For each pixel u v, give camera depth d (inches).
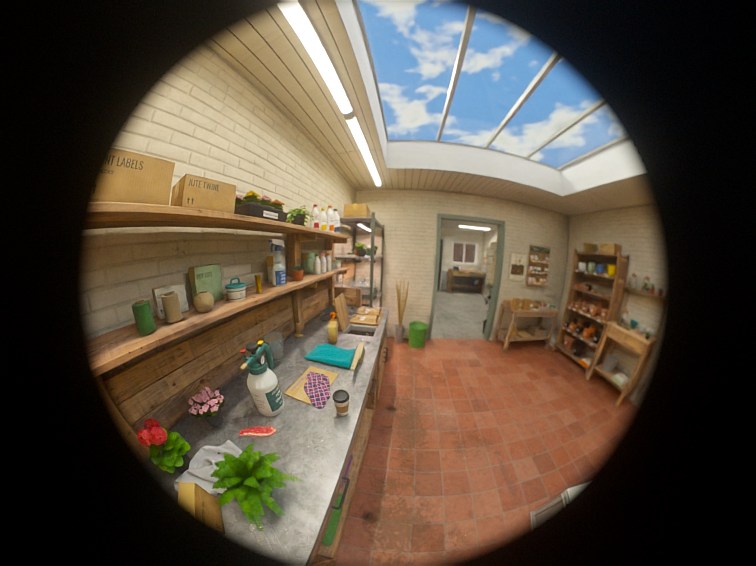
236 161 24.12
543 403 45.56
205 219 15.55
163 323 11.75
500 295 102.19
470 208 96.27
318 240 65.45
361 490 27.17
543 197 69.00
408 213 103.79
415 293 112.23
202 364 19.60
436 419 52.24
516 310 87.38
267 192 35.26
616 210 36.67
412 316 115.30
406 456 38.22
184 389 15.04
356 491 26.77
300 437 17.50
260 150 29.21
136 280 10.36
